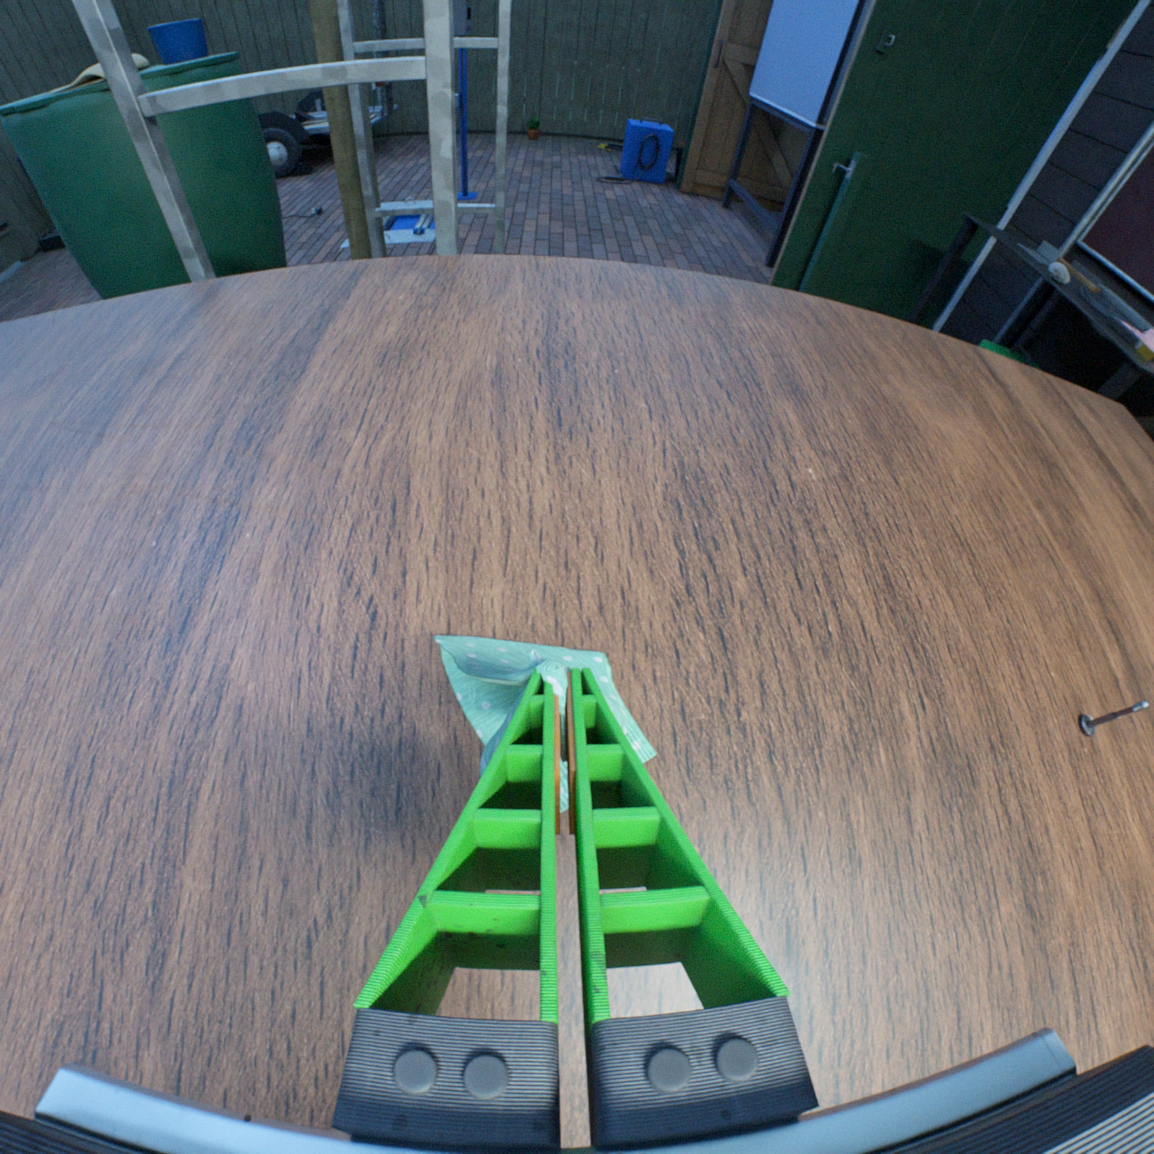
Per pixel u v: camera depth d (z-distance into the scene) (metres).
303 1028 0.145
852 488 0.338
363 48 0.675
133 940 0.147
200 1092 0.120
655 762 0.228
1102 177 0.914
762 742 0.237
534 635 0.255
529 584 0.270
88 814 0.171
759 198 2.834
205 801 0.188
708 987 0.054
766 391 0.384
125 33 2.098
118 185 0.560
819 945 0.184
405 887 0.186
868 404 0.400
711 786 0.224
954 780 0.230
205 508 0.272
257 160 0.753
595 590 0.272
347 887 0.182
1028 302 1.286
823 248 1.478
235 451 0.298
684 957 0.061
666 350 0.396
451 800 0.209
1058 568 0.332
